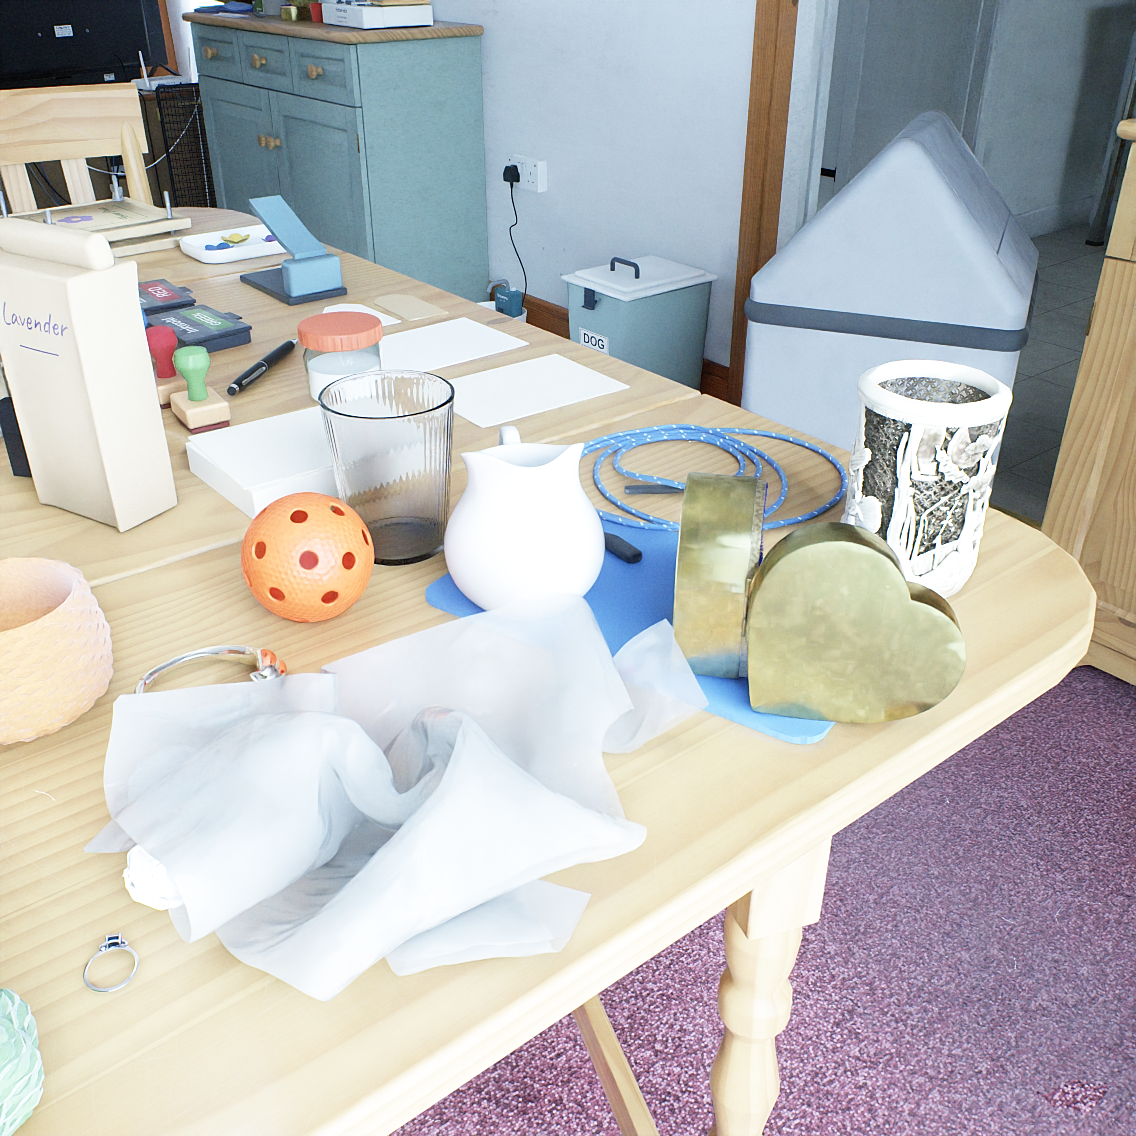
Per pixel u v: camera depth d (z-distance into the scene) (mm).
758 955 630
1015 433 2776
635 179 2946
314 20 3286
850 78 4469
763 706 545
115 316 672
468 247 3475
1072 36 4190
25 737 526
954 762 1681
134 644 612
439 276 3450
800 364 1597
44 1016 403
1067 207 4607
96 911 446
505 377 970
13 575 567
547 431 869
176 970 421
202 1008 406
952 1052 1248
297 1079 381
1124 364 1642
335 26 3156
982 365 1501
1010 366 1495
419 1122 1176
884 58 4346
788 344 1591
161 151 4354
